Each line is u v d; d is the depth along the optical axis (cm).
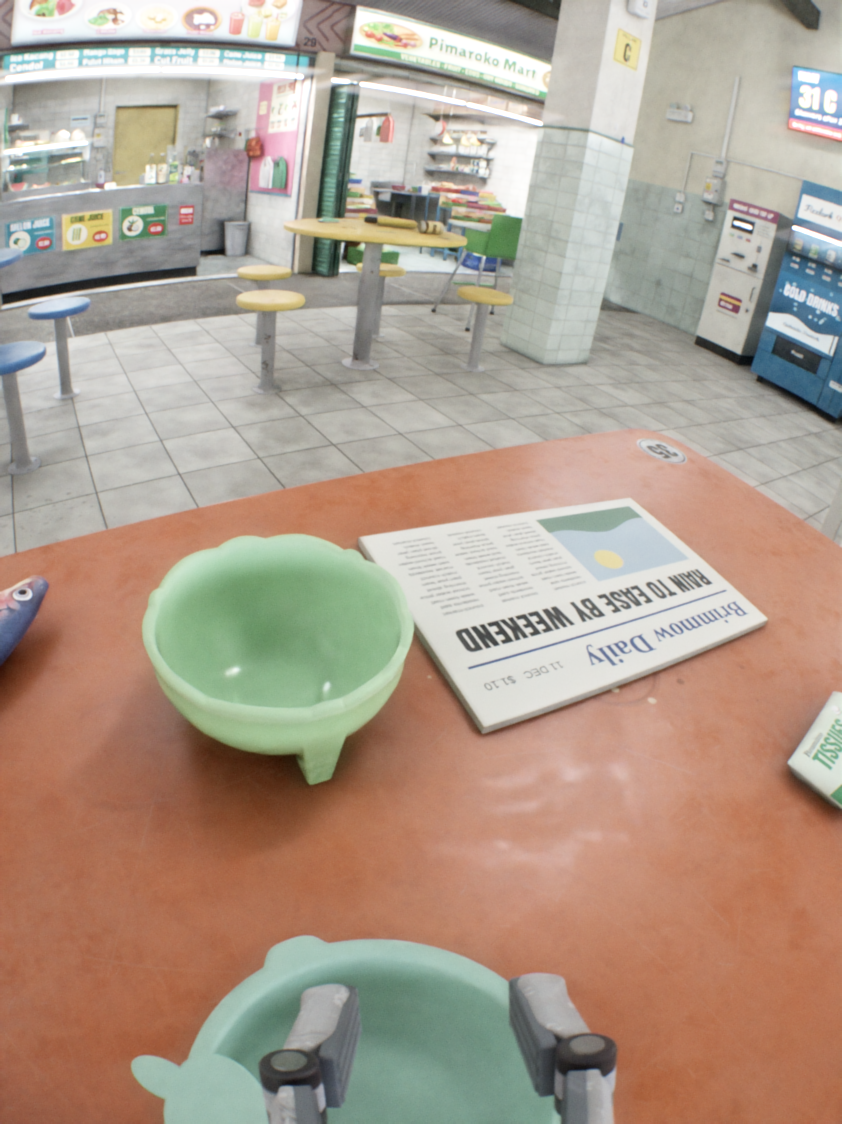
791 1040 19.3
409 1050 18.3
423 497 55.9
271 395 264.3
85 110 549.5
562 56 260.2
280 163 479.0
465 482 59.3
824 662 43.5
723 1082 18.0
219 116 593.9
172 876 24.8
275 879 25.8
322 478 207.9
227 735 26.4
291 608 37.4
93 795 27.4
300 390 272.5
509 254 387.5
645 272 576.6
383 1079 17.1
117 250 433.0
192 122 639.9
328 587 36.9
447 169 774.8
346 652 36.2
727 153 442.9
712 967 23.1
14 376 172.0
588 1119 6.5
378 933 24.2
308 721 26.0
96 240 416.6
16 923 20.6
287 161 483.1
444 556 47.2
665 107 473.0
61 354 235.0
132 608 39.2
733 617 45.8
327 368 301.4
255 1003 16.9
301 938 18.6
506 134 662.2
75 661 34.5
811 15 293.3
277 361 303.7
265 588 36.9
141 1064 13.5
